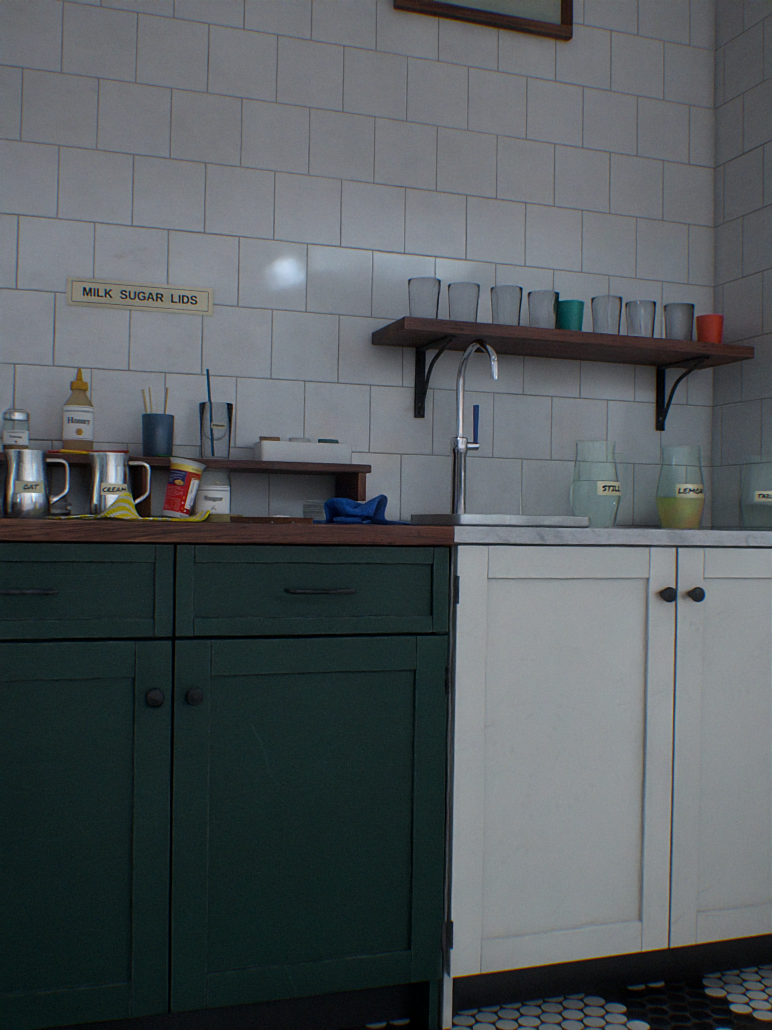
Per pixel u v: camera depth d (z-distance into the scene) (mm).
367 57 2487
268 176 2411
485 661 1970
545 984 2103
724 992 2140
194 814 1797
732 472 2713
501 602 1992
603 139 2691
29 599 1721
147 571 1782
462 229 2565
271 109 2413
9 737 1711
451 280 2556
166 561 1782
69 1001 1731
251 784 1839
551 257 2643
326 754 1882
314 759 1875
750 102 2661
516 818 2002
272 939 1851
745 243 2676
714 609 2144
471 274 2573
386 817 1919
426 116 2535
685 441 2769
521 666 2005
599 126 2687
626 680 2078
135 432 2317
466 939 1959
